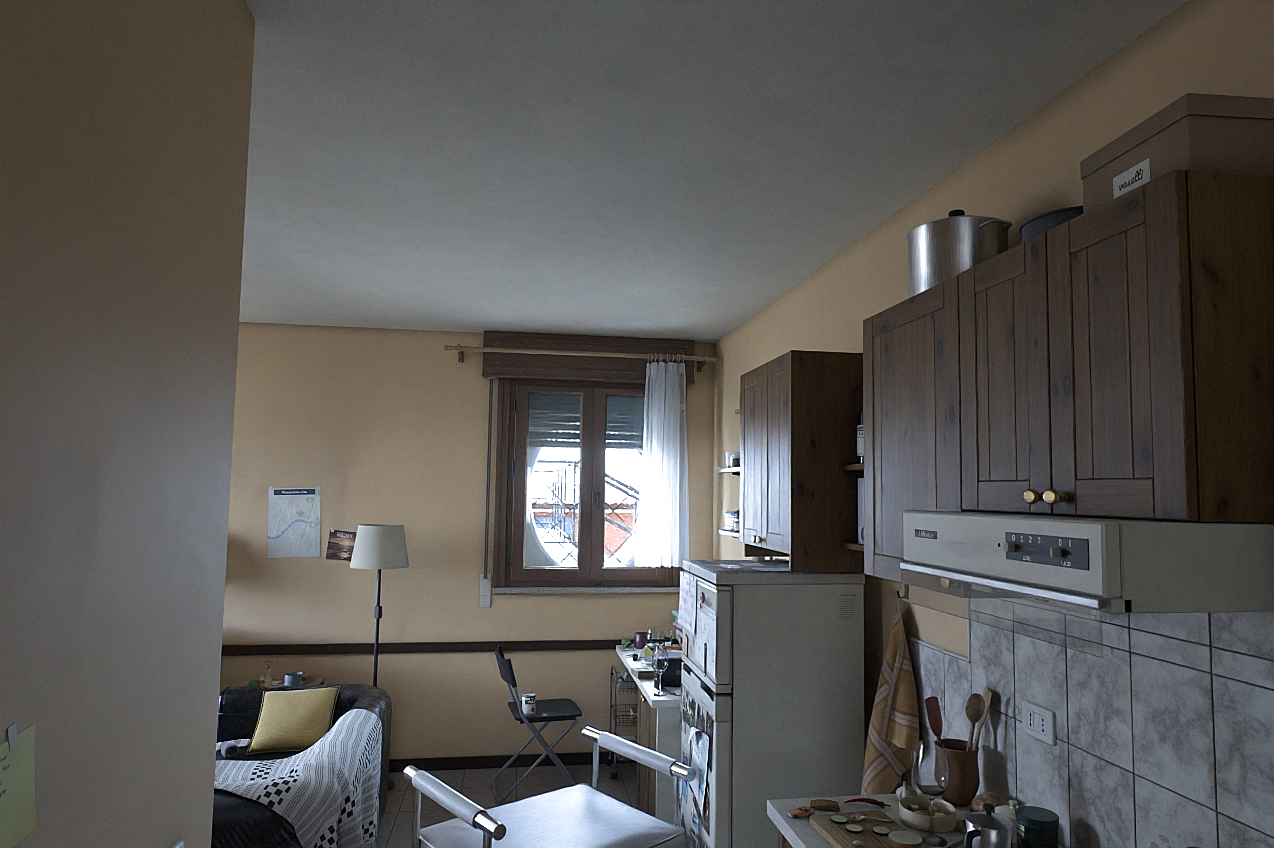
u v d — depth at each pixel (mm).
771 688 2723
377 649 4624
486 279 3803
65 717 1047
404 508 4956
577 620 5075
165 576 1338
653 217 2905
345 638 4847
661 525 5029
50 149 979
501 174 2529
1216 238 1207
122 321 1169
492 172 2514
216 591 1571
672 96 2012
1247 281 1210
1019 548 1326
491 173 2522
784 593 2754
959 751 2108
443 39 1772
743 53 1810
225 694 4143
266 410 4868
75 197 1037
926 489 1911
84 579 1084
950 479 1803
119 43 1139
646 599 5155
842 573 2803
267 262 3569
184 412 1396
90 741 1111
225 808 2720
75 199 1037
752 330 4491
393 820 4128
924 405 1931
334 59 1862
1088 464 1374
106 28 1102
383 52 1829
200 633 1496
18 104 915
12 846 937
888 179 2522
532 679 5005
